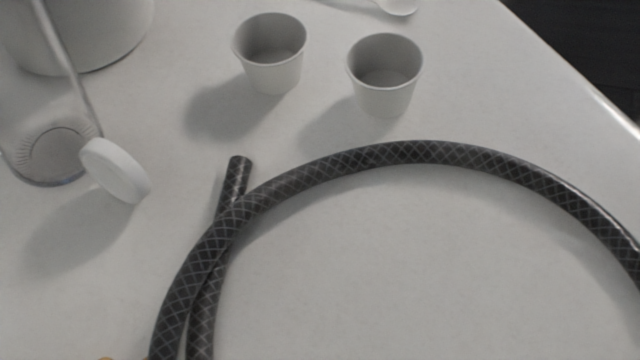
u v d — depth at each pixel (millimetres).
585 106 423
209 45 468
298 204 395
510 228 380
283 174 385
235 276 372
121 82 453
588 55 1650
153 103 442
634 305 352
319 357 345
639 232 374
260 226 388
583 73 1620
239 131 426
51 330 360
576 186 392
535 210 385
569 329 347
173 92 446
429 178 400
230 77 451
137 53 467
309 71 450
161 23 482
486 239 377
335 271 371
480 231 379
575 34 1689
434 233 380
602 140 409
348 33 467
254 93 442
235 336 353
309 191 399
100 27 435
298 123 427
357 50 422
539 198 389
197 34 474
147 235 389
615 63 1632
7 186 412
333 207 393
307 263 374
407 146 397
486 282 363
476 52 452
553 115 421
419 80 441
